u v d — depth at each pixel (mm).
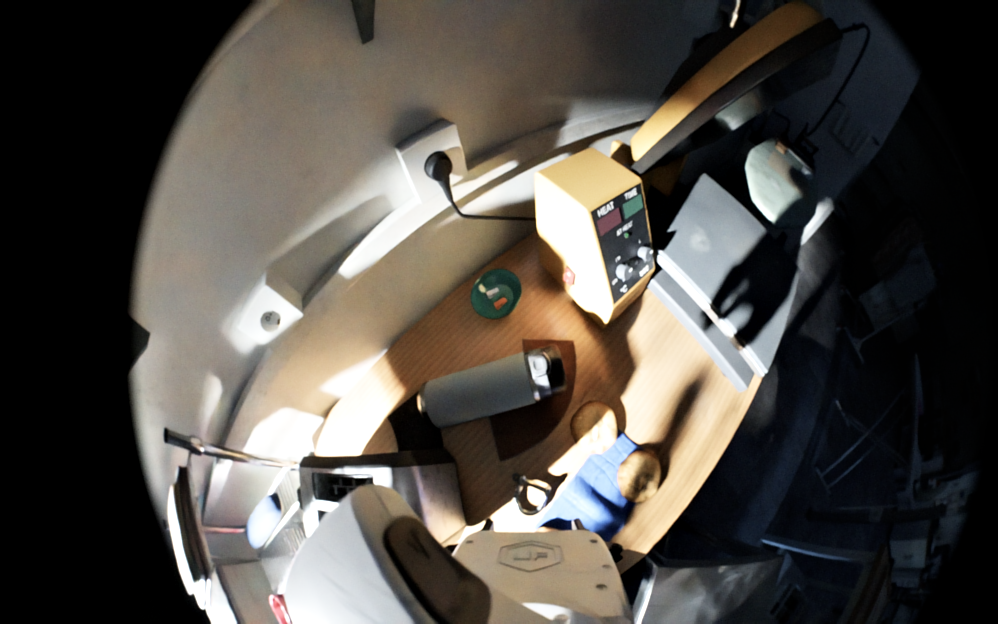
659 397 460
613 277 381
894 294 827
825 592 633
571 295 501
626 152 434
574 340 494
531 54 245
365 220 270
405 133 228
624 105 451
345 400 422
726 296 402
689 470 411
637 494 379
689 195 499
